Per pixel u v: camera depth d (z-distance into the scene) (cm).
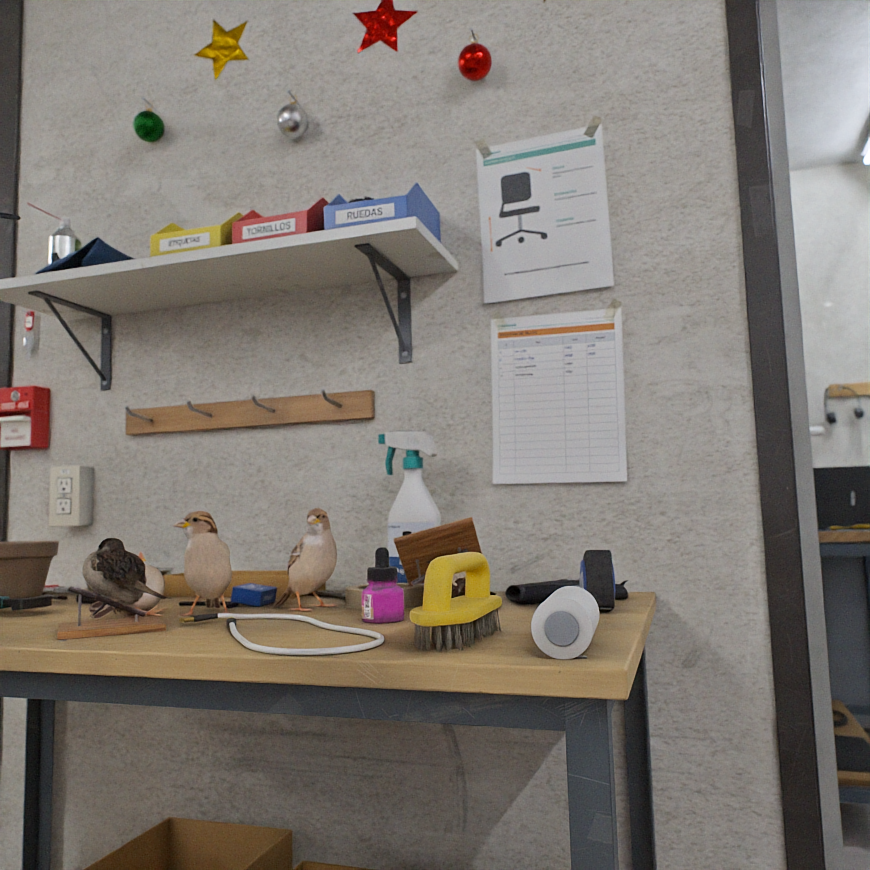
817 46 272.3
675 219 123.2
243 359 145.7
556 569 123.9
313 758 133.8
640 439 121.7
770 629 112.4
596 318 125.6
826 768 121.9
